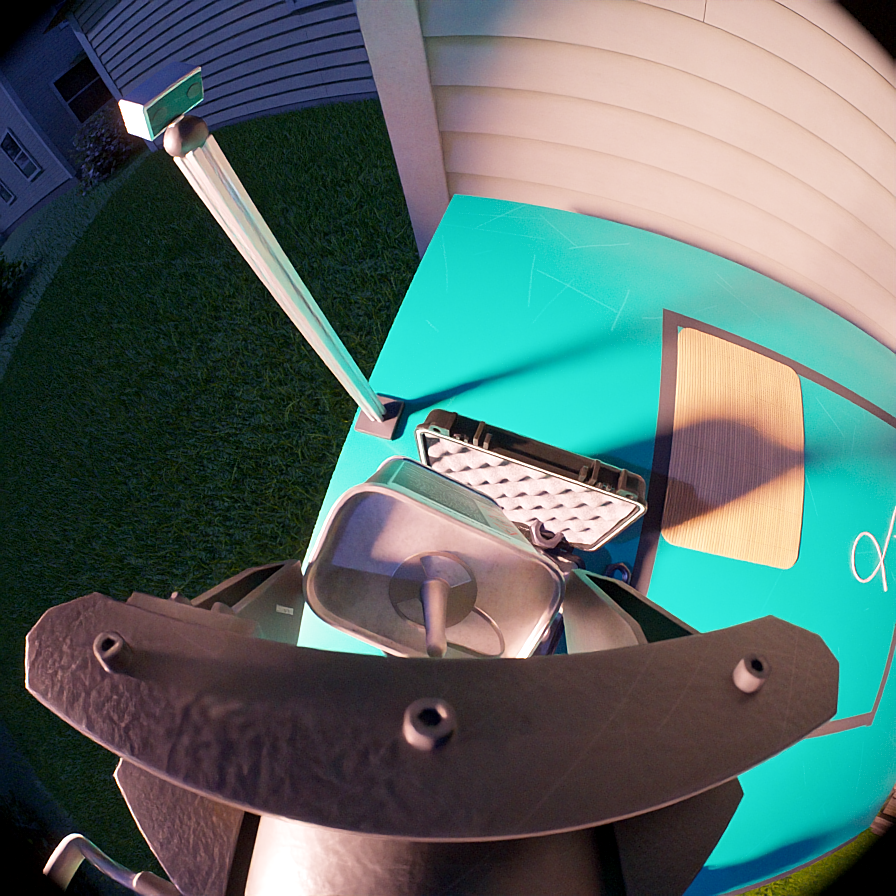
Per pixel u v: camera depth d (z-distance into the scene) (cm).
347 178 188.4
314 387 145.3
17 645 117.9
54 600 130.3
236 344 158.2
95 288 196.5
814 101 29.7
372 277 153.3
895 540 37.5
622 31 41.7
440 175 100.5
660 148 67.6
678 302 58.1
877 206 38.6
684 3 27.3
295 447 135.9
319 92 221.2
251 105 234.6
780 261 77.5
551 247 64.3
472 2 44.9
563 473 29.3
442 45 58.7
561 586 10.7
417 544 10.9
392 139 90.4
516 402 55.7
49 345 193.2
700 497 47.7
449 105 76.5
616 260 62.0
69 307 200.4
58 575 134.7
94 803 82.2
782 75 29.9
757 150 52.4
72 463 147.8
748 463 48.0
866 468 43.5
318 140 204.0
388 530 10.8
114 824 80.3
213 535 131.6
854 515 41.7
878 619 33.9
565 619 10.6
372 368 144.6
